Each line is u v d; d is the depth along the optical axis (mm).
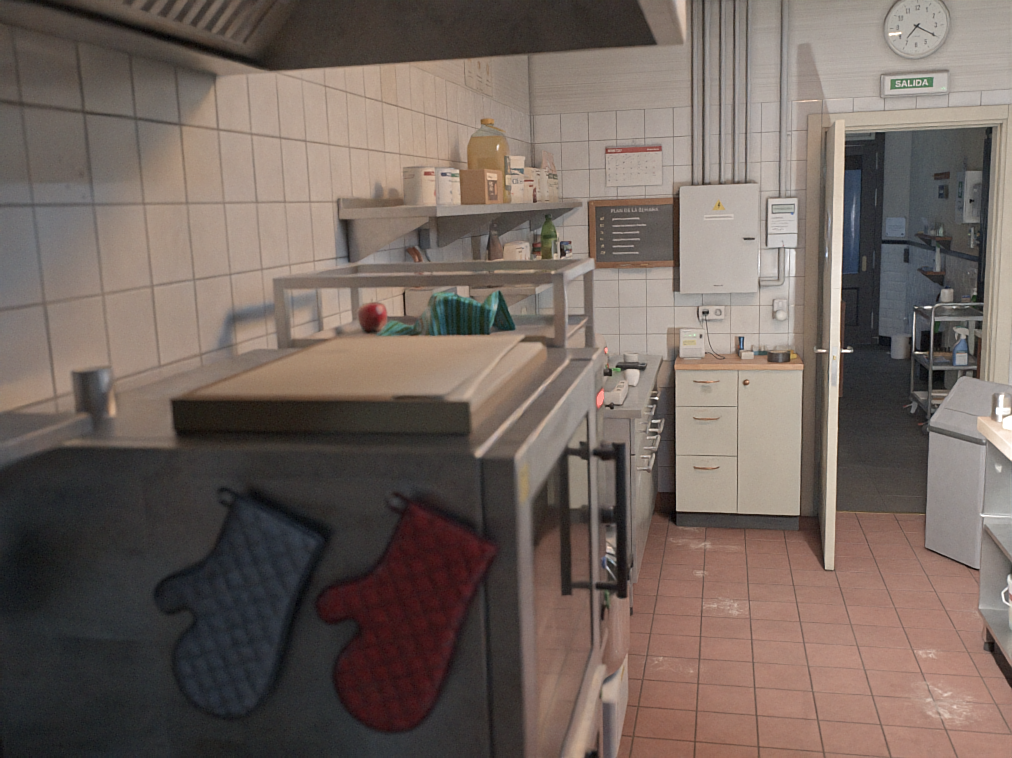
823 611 4176
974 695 3441
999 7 4796
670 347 5425
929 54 4869
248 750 1297
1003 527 3651
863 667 3676
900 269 10990
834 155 4291
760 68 5075
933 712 3338
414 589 1165
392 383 1378
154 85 1822
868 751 3119
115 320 1708
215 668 1246
